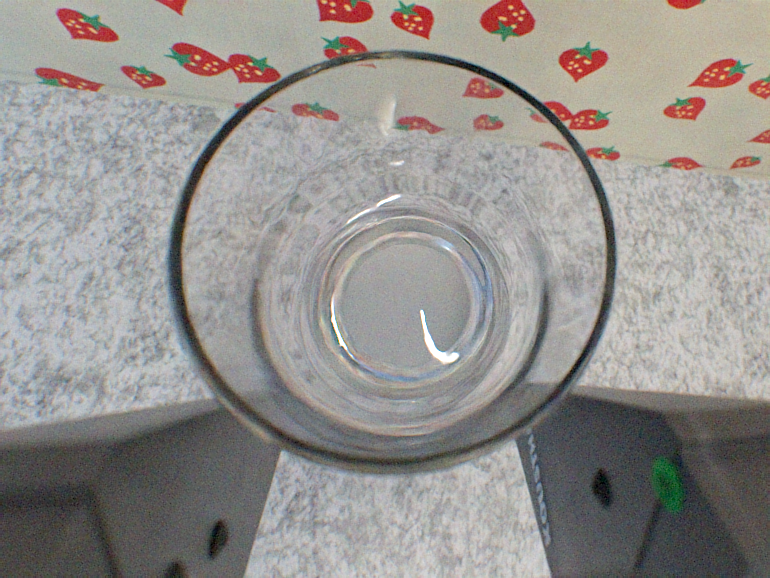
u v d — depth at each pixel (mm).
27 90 282
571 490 96
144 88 288
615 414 79
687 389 322
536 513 119
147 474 58
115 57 261
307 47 252
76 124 283
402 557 252
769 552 51
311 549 244
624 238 348
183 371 255
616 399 83
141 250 269
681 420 64
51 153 274
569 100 295
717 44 247
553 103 298
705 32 239
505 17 231
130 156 284
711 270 358
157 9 228
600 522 83
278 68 269
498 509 270
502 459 280
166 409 83
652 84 279
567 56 257
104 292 258
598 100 294
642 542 69
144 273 266
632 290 336
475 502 269
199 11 229
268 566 237
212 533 80
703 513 57
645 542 68
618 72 269
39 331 246
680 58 257
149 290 264
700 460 61
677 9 225
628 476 74
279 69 270
